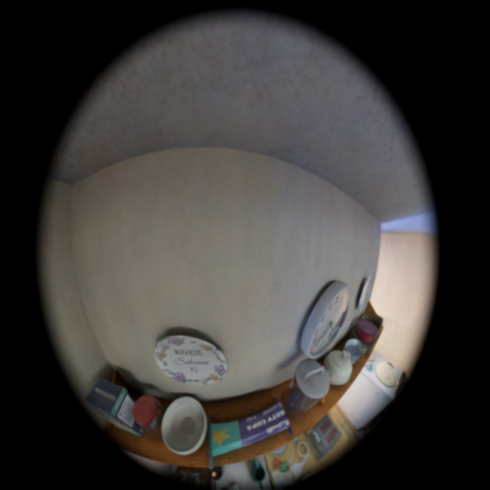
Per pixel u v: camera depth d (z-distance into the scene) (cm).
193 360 17.2
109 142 6.7
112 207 12.2
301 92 5.3
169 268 16.3
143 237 14.6
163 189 14.5
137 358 16.2
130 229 13.8
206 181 15.9
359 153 8.9
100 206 11.2
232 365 21.6
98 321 12.7
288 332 23.8
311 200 20.4
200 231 16.7
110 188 11.5
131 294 14.9
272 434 11.9
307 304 23.9
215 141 14.0
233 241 18.0
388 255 58.5
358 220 26.9
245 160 16.7
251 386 24.8
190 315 17.9
